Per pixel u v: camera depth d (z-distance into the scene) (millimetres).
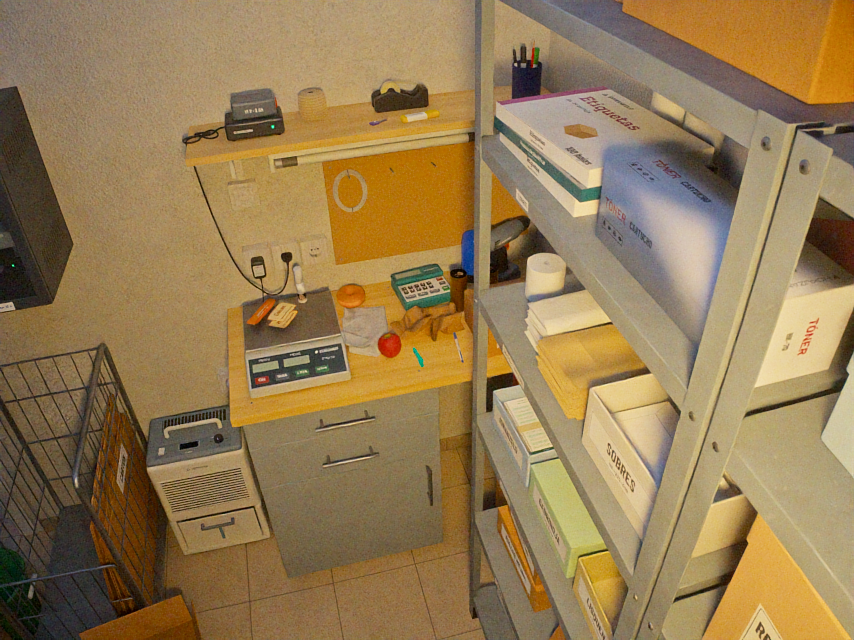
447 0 1771
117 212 1885
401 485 2121
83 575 2225
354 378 1868
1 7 1507
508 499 1469
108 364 2134
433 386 1863
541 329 1228
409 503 2185
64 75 1637
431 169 2043
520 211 2211
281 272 2137
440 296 2106
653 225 773
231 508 2326
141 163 1822
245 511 2354
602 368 1113
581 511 1298
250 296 2159
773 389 670
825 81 500
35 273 1597
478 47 1118
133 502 2130
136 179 1844
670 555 762
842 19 471
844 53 489
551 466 1393
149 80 1701
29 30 1554
